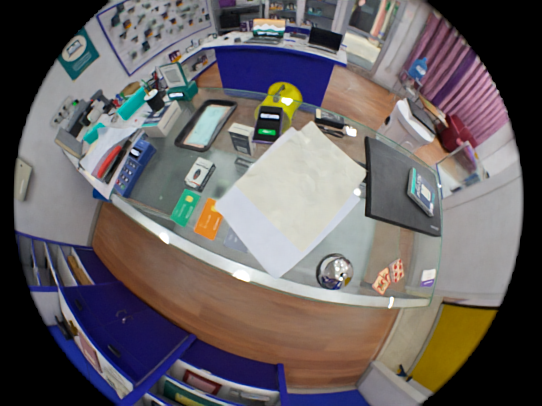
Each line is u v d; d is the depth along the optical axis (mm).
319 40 814
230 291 1079
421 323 836
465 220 528
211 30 1567
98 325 320
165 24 775
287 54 950
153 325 732
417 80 1107
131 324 577
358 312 1000
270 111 407
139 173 347
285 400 398
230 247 308
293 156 369
